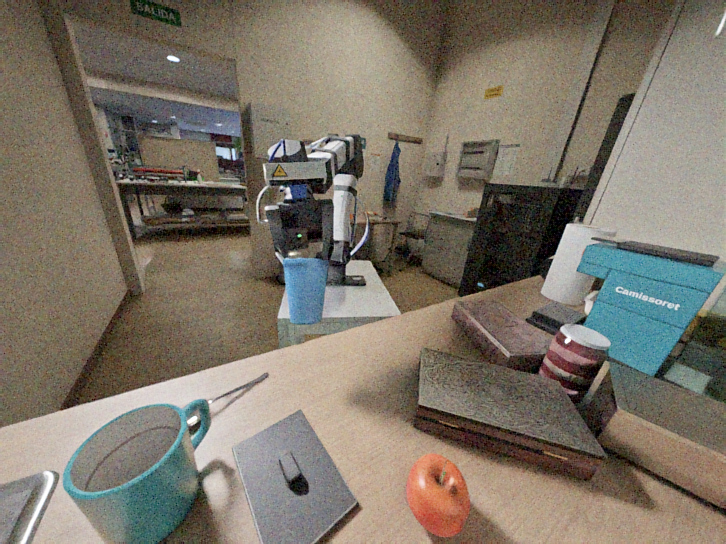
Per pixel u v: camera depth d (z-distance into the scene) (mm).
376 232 3579
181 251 3613
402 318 602
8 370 938
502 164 2637
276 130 2340
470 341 533
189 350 1705
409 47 2856
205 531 227
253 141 2294
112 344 1706
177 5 1843
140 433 245
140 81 6670
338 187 724
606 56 1880
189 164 6214
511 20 2384
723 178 641
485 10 2573
